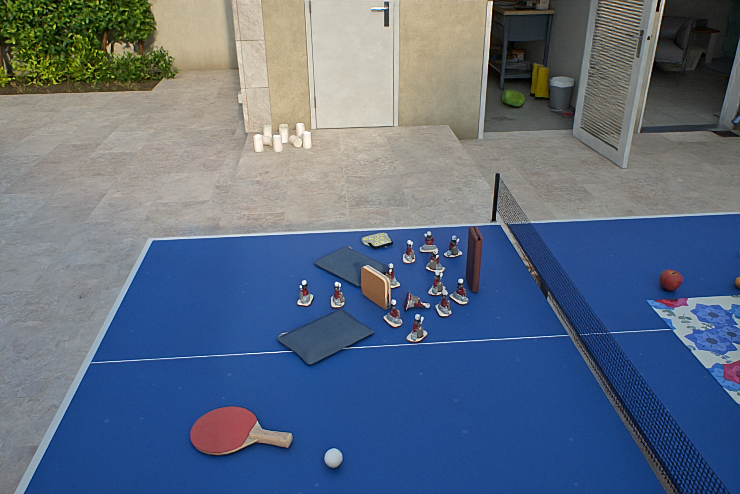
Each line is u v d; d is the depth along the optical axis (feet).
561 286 6.640
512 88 25.071
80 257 12.664
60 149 18.849
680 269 6.933
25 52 26.299
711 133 19.499
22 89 26.129
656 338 5.795
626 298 6.414
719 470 4.399
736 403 5.005
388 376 5.354
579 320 6.071
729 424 4.798
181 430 4.810
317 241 7.650
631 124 16.248
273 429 4.808
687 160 17.341
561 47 23.282
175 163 17.615
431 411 4.965
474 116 18.924
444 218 12.959
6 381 9.224
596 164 17.142
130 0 25.503
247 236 7.796
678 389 5.162
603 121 19.326
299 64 17.813
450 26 17.668
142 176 16.730
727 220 8.045
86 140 19.617
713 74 26.902
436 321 6.085
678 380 5.263
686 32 24.060
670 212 14.274
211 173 16.871
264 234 7.838
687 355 5.564
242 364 5.524
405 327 6.000
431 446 4.633
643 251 7.320
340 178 15.067
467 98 18.653
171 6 27.721
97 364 5.549
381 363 5.514
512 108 22.384
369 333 5.853
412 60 18.015
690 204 14.662
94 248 13.012
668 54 24.646
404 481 4.345
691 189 15.475
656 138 19.118
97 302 11.139
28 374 9.362
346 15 17.280
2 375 9.349
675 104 22.608
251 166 15.891
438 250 7.403
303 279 6.835
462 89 18.517
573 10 22.030
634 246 7.435
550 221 8.078
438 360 5.542
